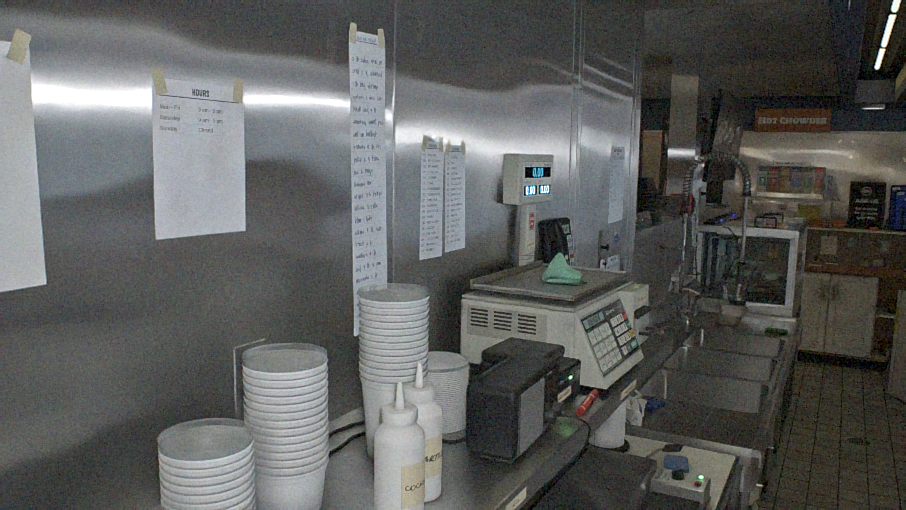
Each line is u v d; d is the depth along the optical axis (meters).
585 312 1.578
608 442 2.248
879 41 4.573
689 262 4.273
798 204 6.758
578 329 1.534
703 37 3.658
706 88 4.441
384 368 1.134
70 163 0.857
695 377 3.116
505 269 1.996
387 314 1.121
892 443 4.598
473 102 1.753
